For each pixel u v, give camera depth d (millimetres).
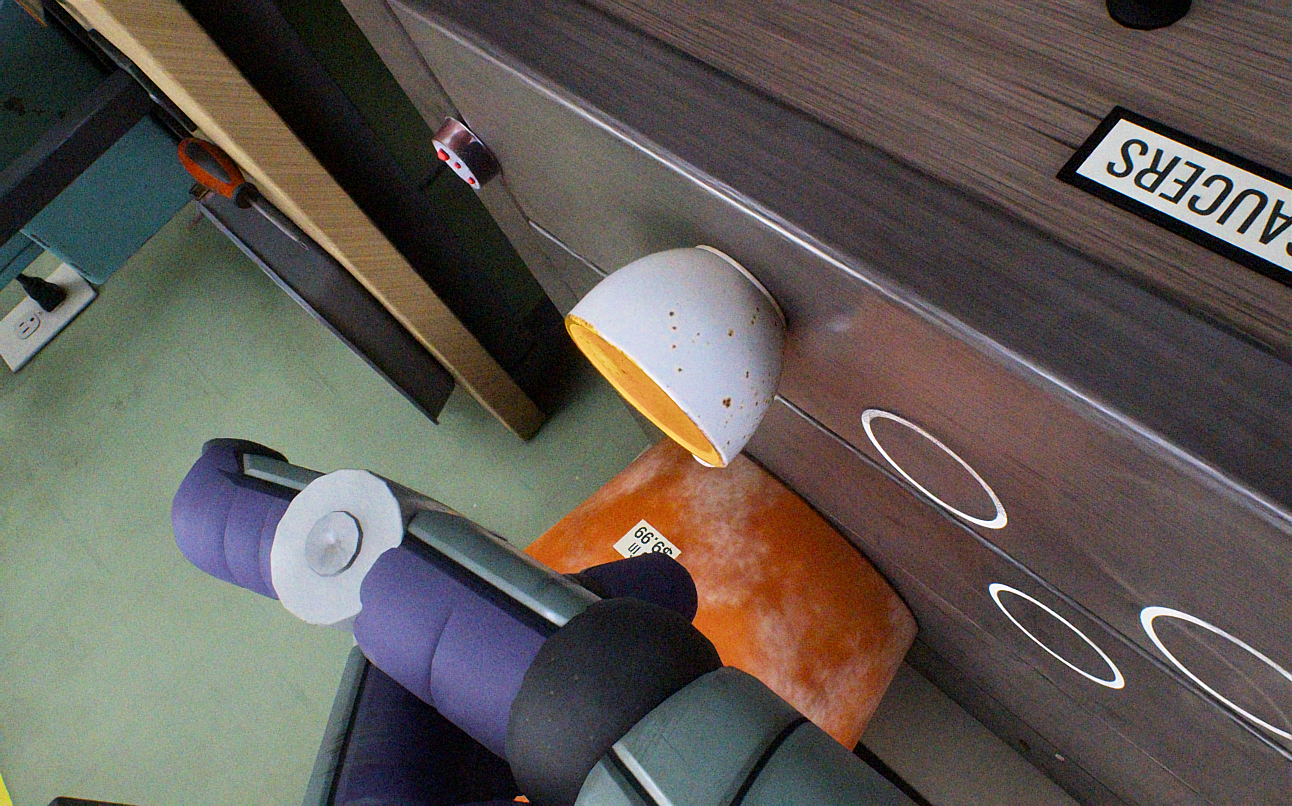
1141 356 206
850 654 477
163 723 840
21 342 1106
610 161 299
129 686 867
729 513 481
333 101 585
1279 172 241
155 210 876
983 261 226
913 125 280
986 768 629
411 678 99
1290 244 231
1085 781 531
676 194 280
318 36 1214
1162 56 267
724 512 481
